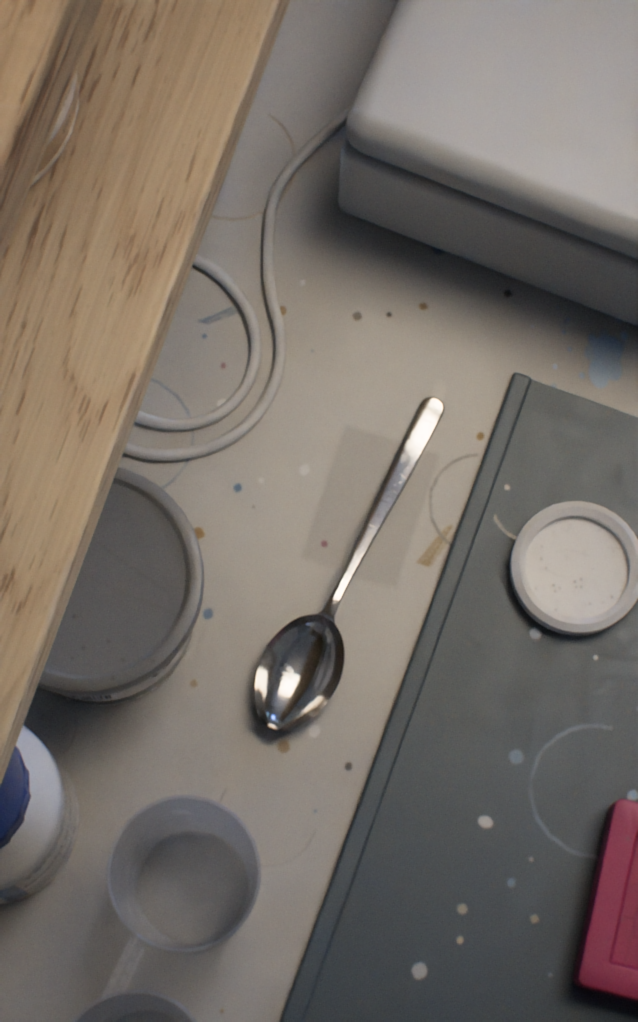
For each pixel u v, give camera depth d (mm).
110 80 580
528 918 930
